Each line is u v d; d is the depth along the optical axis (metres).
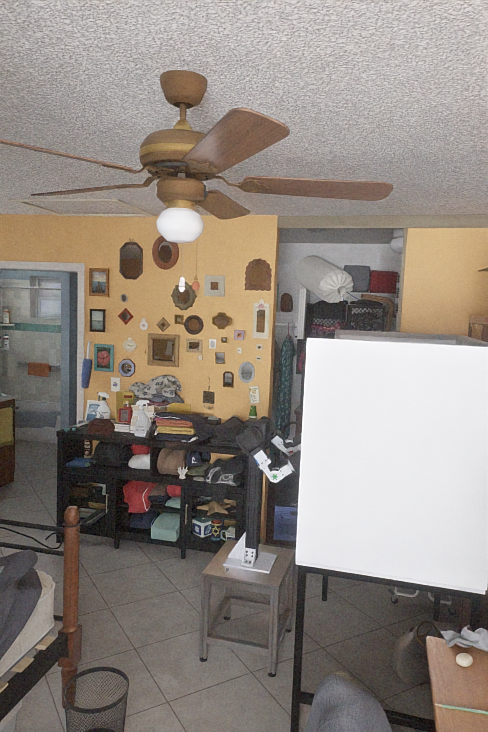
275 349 5.437
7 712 2.138
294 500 4.430
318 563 2.300
